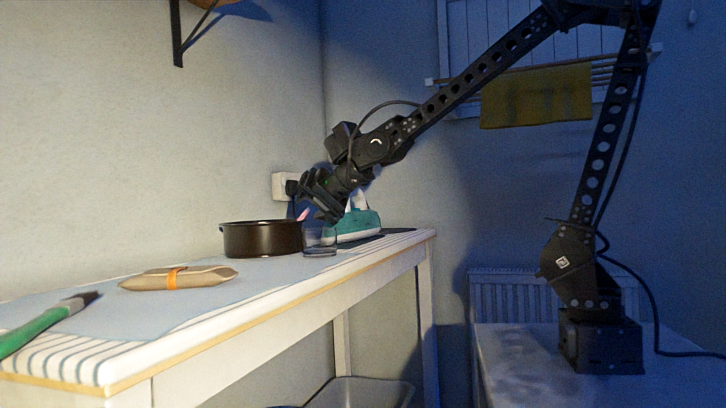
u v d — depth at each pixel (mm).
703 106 1199
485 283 1349
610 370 564
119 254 809
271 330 596
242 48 1178
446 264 1486
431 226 1500
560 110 1037
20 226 656
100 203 778
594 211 596
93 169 768
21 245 656
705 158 1202
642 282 647
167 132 926
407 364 1555
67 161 726
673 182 1232
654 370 571
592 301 579
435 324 1462
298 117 1444
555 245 600
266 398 1217
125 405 372
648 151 1252
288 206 1365
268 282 641
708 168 1201
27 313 521
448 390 1503
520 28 635
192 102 998
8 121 647
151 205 880
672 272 1243
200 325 440
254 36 1232
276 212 1301
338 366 1563
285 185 1292
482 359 640
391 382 1432
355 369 1633
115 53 818
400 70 1518
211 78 1060
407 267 1219
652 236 1257
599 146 1298
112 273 794
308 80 1519
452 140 1460
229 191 1105
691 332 1232
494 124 1100
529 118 1064
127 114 837
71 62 739
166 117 925
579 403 495
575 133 1321
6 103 645
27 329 406
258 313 525
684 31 1208
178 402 440
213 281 619
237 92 1151
